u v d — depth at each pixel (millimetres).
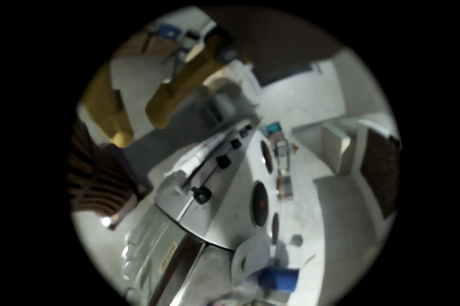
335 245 203
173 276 60
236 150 319
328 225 316
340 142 352
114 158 283
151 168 669
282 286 147
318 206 449
